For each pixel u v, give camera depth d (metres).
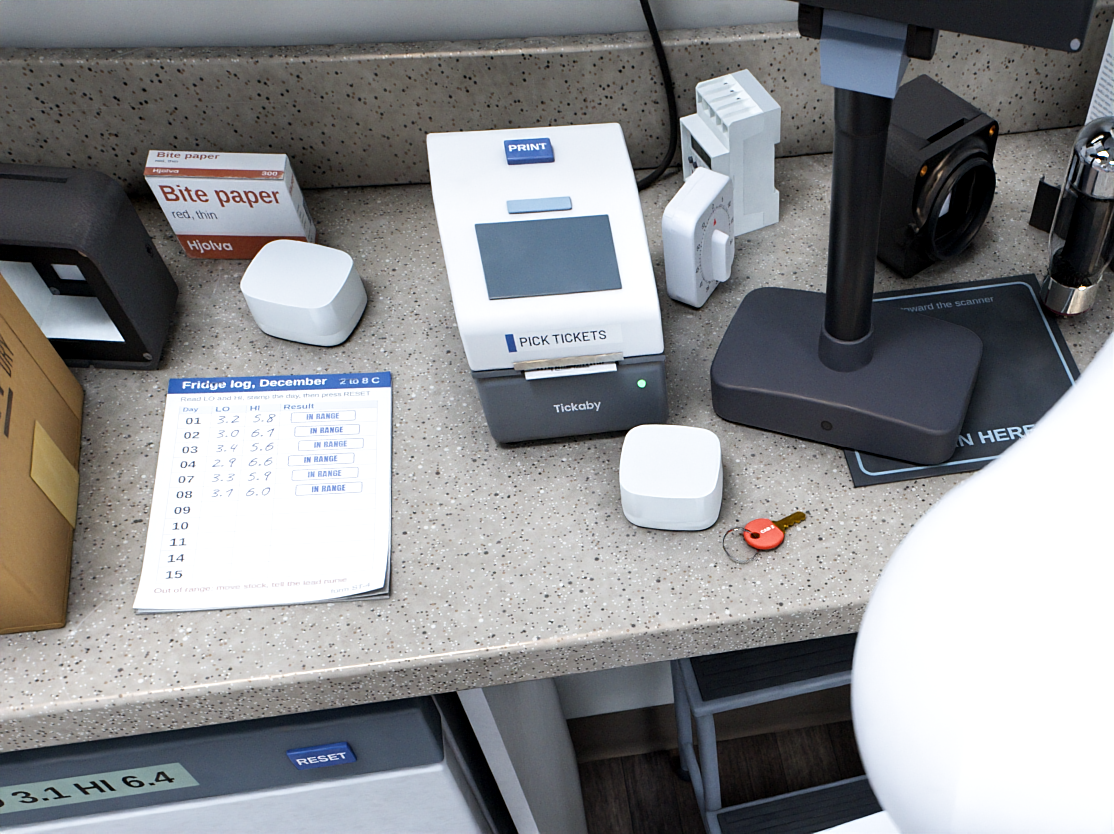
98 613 0.685
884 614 0.244
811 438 0.782
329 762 0.764
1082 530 0.219
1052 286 0.835
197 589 0.695
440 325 0.825
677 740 1.723
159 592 0.692
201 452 0.750
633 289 0.695
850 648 1.263
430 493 0.747
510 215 0.689
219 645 0.679
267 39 0.816
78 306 0.785
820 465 0.778
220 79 0.813
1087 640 0.215
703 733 1.257
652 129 0.898
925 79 0.841
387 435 0.767
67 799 0.746
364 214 0.878
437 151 0.711
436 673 0.694
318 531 0.723
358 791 0.810
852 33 0.590
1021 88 0.938
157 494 0.730
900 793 0.247
